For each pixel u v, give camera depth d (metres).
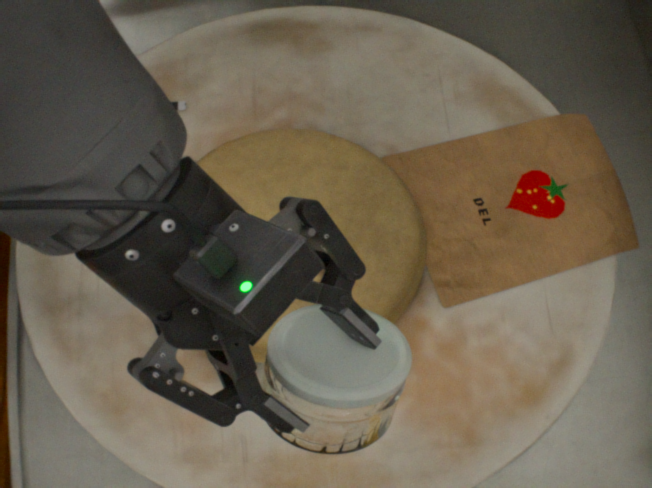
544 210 0.767
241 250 0.290
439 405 0.704
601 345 0.729
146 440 0.683
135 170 0.294
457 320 0.730
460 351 0.721
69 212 0.283
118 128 0.280
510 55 0.881
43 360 0.702
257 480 0.676
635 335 0.779
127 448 0.680
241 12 0.886
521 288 0.742
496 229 0.759
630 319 0.784
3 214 0.283
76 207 0.247
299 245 0.282
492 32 0.891
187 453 0.681
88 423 0.685
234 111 0.791
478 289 0.738
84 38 0.266
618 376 0.764
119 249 0.311
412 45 0.825
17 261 0.733
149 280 0.323
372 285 0.660
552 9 0.909
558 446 0.740
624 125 0.859
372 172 0.693
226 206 0.338
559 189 0.775
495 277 0.743
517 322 0.731
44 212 0.281
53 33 0.250
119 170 0.284
